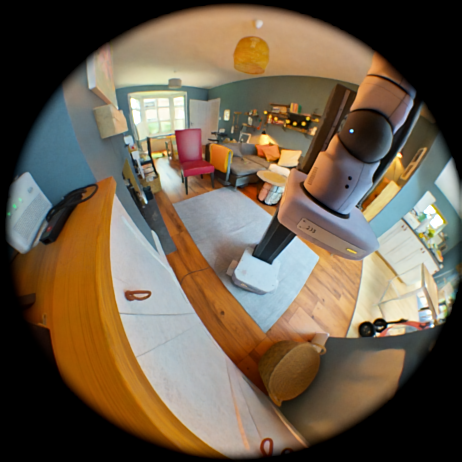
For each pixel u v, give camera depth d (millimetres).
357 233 175
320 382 291
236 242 1283
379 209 1118
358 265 1278
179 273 968
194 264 1050
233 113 2874
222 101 2848
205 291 906
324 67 600
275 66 1031
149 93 2048
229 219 1505
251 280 781
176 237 1214
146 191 1426
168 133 3830
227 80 2037
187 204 1597
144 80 1351
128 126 2341
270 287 760
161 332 191
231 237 1318
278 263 897
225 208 1641
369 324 595
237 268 828
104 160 323
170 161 2801
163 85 1982
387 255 1291
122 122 477
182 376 132
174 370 131
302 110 1593
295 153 2009
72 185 179
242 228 1432
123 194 526
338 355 380
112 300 102
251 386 372
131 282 218
